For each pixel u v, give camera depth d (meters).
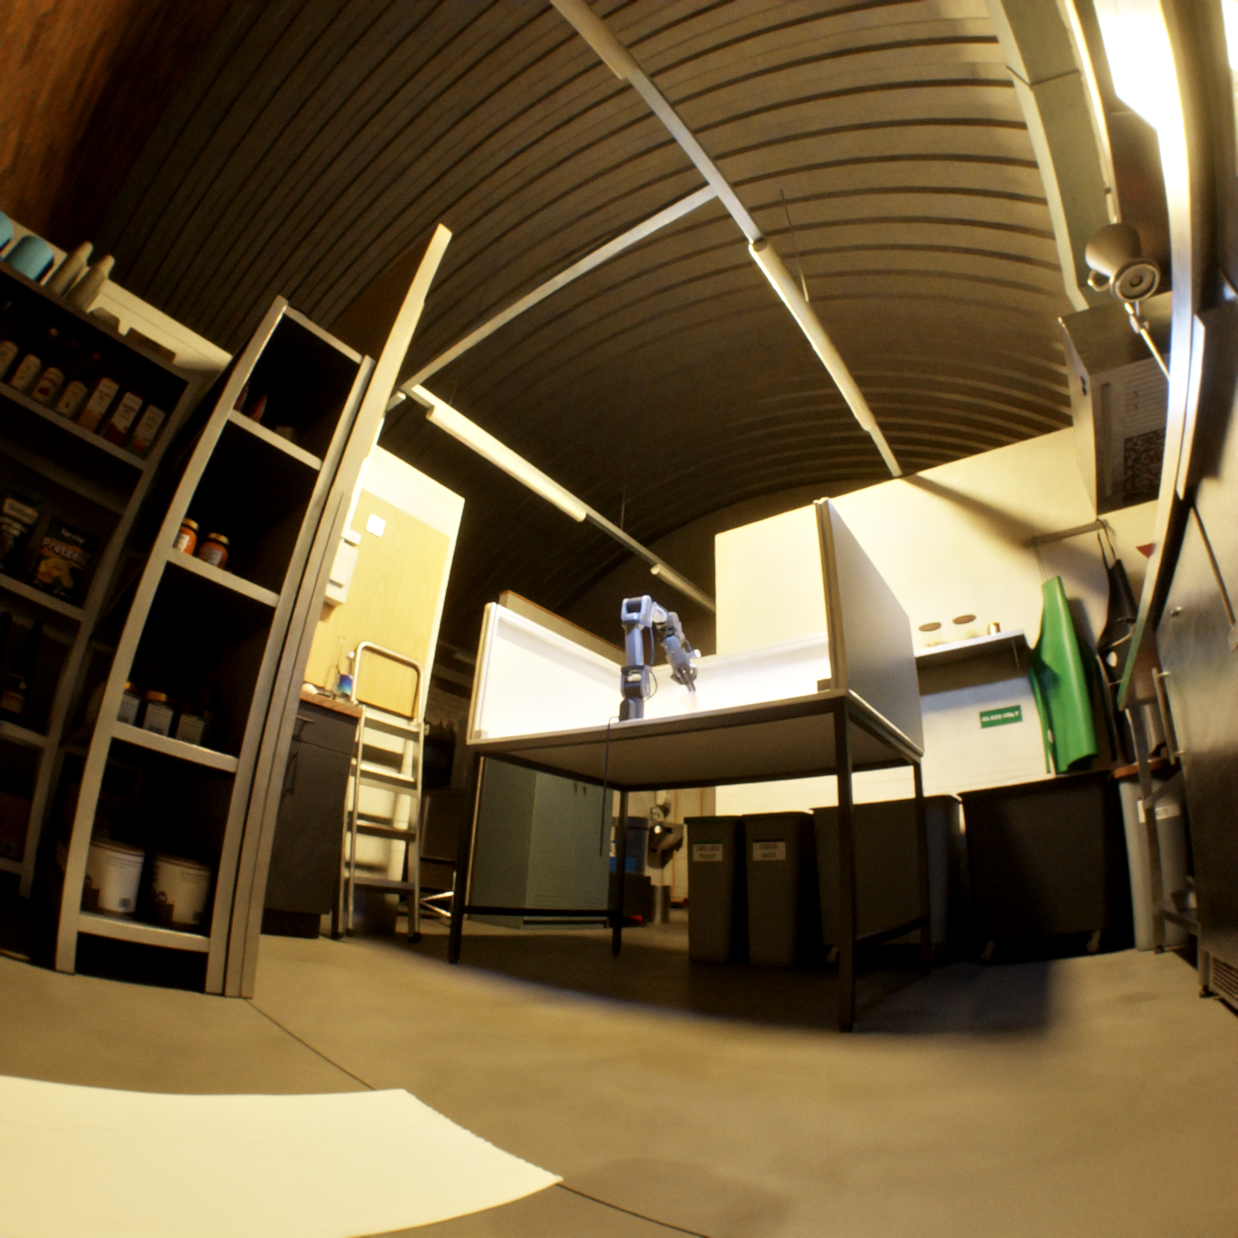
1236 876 0.647
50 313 1.498
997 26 1.193
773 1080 0.857
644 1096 0.787
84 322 1.565
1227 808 0.709
